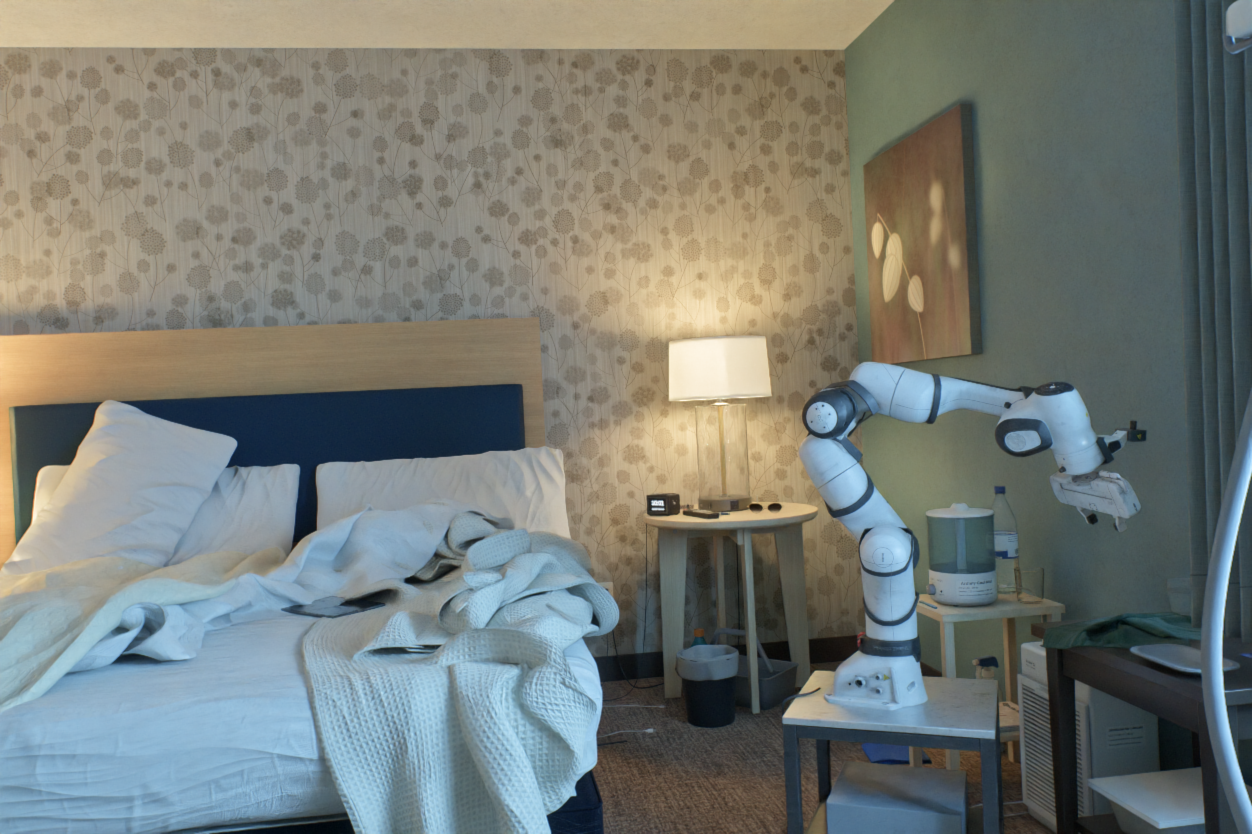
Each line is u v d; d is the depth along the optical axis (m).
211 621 2.564
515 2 3.623
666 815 2.758
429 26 3.808
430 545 3.084
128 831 1.828
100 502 3.492
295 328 3.915
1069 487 2.083
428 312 4.037
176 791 1.826
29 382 3.778
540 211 4.099
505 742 1.854
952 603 2.816
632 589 4.158
